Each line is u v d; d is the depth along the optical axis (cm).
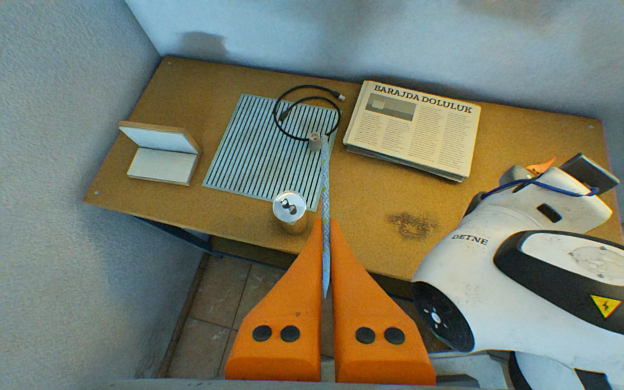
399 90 71.2
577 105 68.5
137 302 100.8
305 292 7.8
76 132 66.7
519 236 24.9
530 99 70.1
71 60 62.4
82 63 64.9
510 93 69.9
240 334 6.5
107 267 84.2
